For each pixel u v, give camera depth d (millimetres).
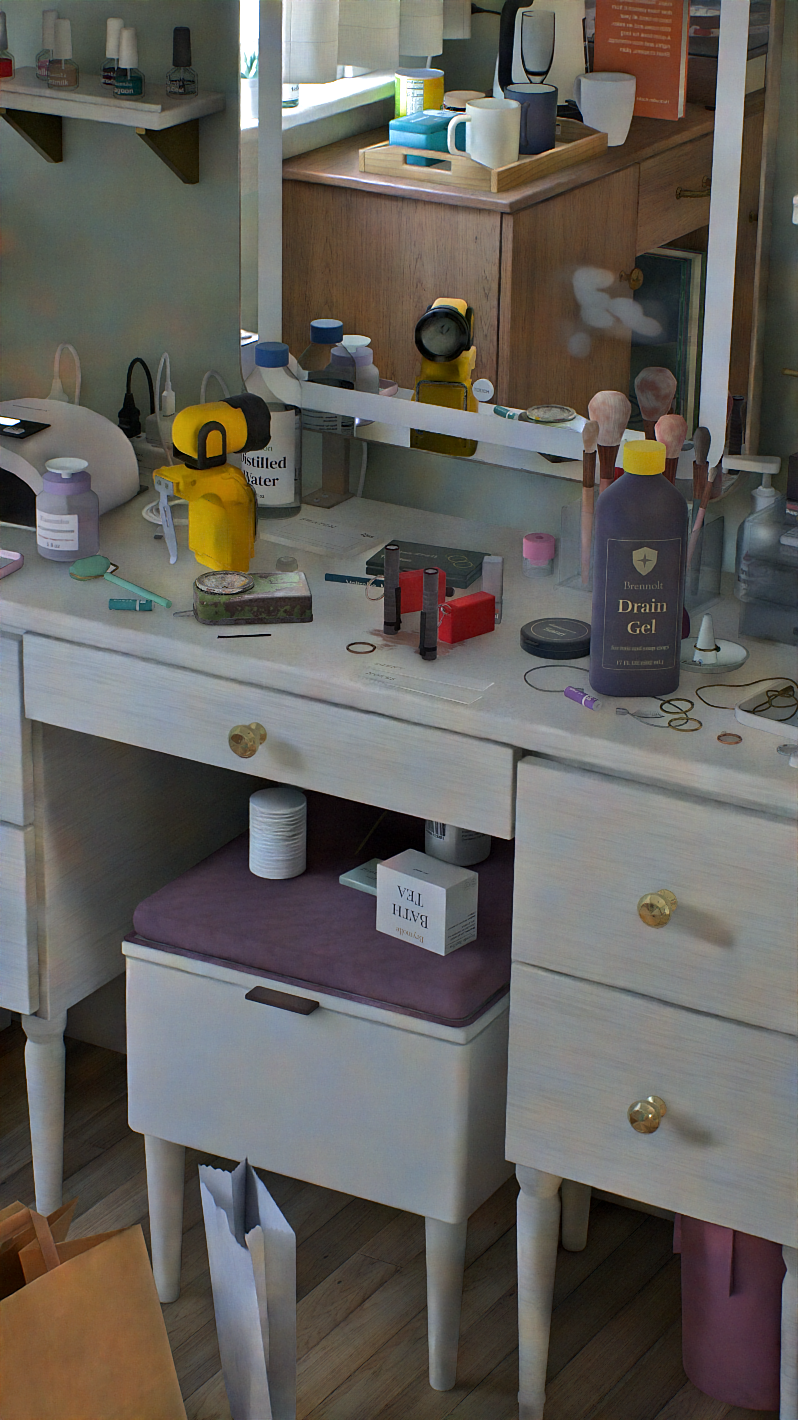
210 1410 3204
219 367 3511
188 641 3041
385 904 3147
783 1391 2999
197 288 3493
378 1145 3154
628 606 2892
